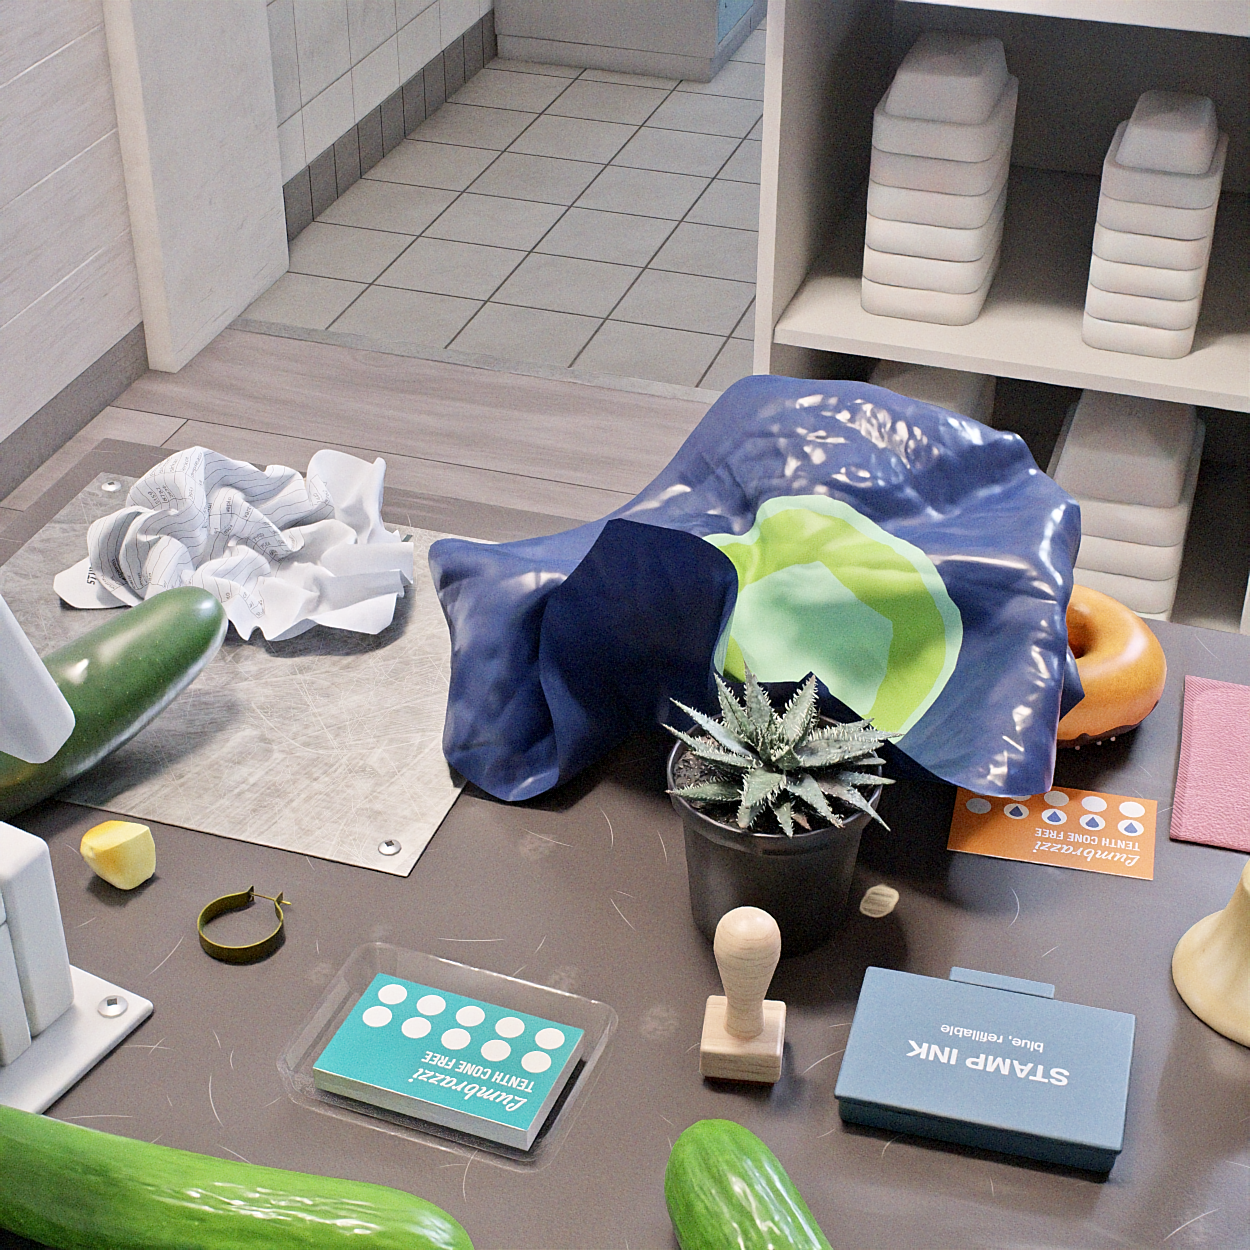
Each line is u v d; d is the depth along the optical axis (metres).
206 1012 0.853
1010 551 0.943
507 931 0.893
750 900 0.859
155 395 3.238
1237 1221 0.768
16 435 2.986
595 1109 0.812
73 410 3.118
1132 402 2.473
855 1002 0.859
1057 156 2.676
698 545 0.920
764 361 2.337
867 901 0.908
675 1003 0.858
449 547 0.999
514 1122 0.787
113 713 0.951
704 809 0.853
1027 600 0.931
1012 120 2.328
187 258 3.265
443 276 3.583
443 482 3.028
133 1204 0.724
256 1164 0.789
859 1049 0.816
